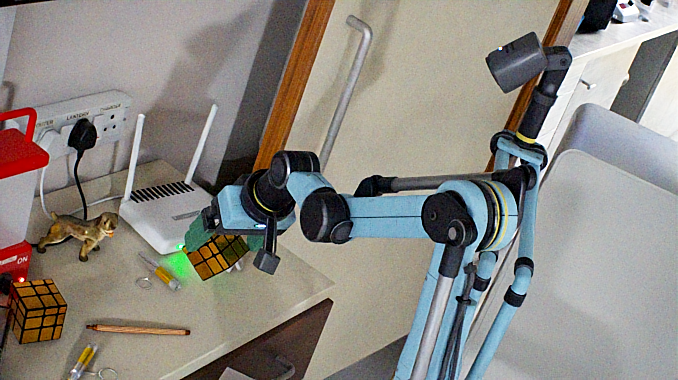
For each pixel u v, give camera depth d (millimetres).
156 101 1724
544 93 1343
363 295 2422
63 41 1462
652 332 2553
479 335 2705
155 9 1593
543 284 2596
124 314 1426
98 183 1683
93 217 1597
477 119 2375
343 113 1781
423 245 2539
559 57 1315
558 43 2524
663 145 2673
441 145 2300
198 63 1764
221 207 1339
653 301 2522
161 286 1508
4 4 1247
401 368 1043
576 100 3393
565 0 2448
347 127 1933
